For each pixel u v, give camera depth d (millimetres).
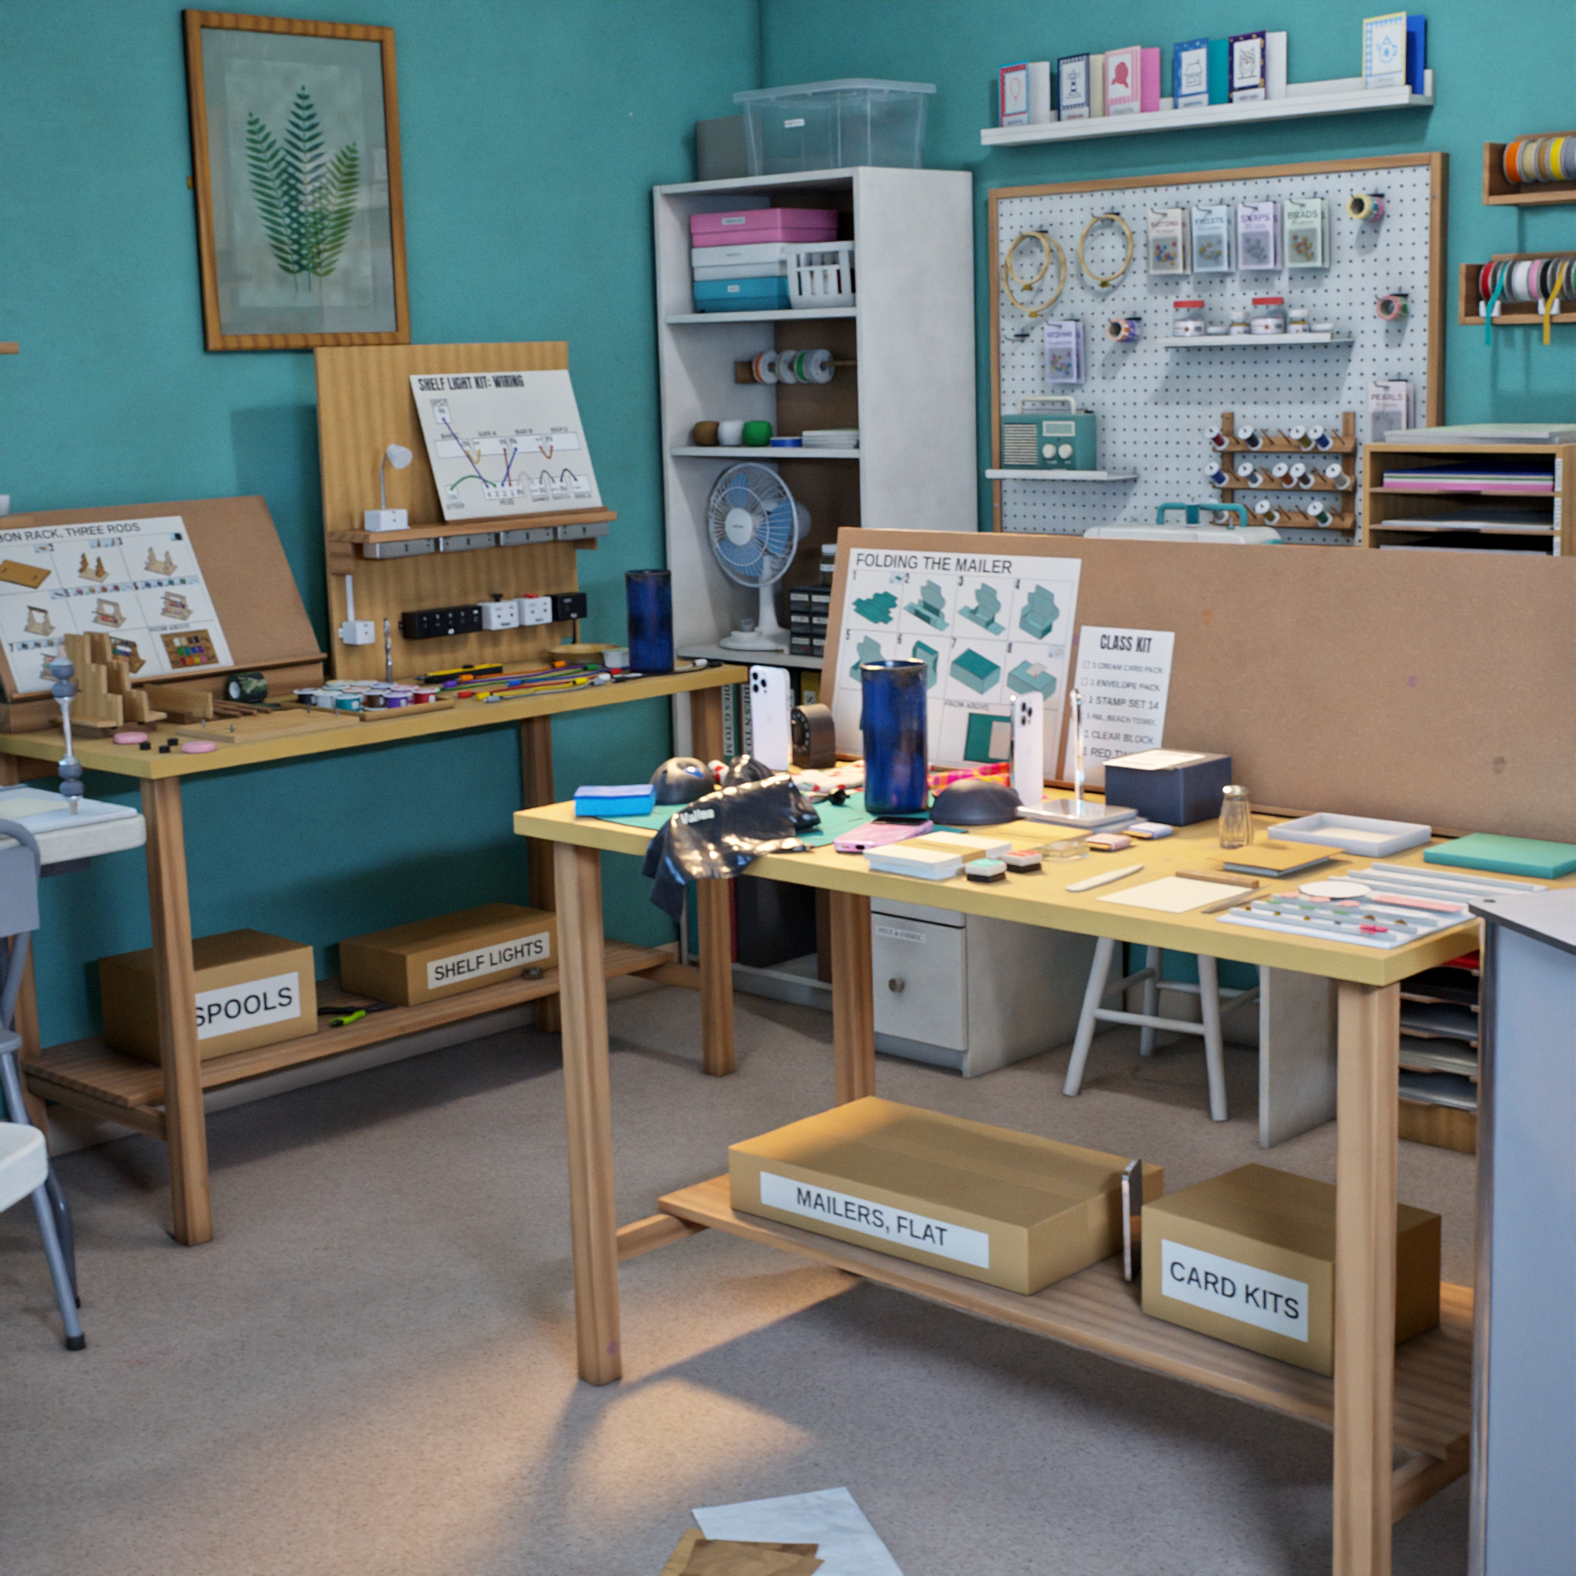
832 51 5327
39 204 4268
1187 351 4783
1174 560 3240
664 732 5469
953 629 3488
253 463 4632
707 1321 3614
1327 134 4535
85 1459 3218
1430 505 4328
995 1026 4809
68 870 3638
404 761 4957
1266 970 4255
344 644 4585
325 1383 3435
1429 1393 2785
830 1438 3216
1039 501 5084
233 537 4525
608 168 5189
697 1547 2926
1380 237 4463
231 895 4692
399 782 4953
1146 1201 3275
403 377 4622
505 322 5032
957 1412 3283
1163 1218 2986
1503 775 2903
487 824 5129
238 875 4699
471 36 4899
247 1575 2897
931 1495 3049
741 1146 3432
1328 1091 4435
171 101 4433
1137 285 4841
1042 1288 3120
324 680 4688
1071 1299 3087
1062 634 3356
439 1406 3349
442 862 5053
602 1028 3331
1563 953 2158
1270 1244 2870
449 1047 5086
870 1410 3297
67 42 4276
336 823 4852
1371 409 4480
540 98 5040
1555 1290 2211
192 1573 2906
